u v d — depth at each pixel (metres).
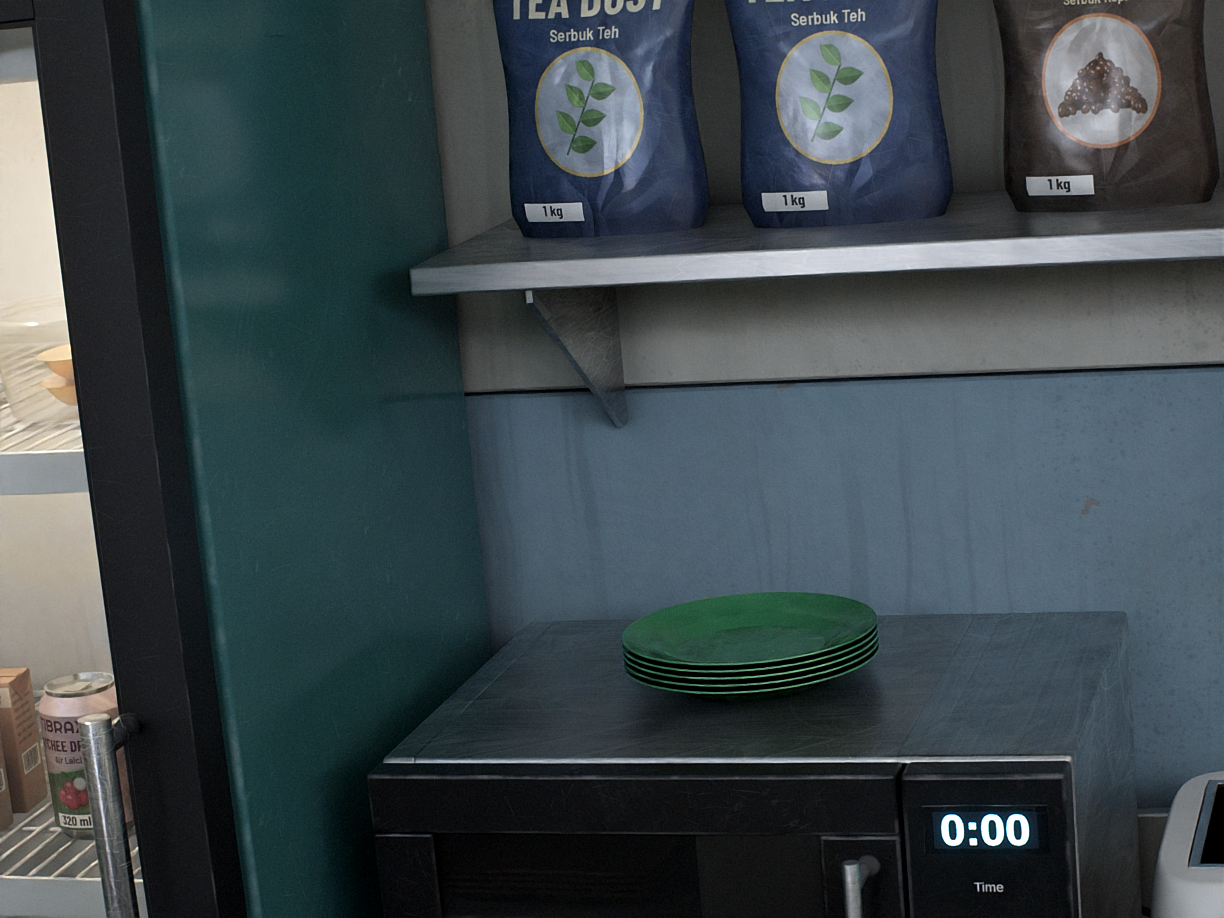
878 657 2.180
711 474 2.413
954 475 2.357
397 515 2.269
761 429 2.393
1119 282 2.286
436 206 2.379
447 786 2.005
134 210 1.834
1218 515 2.304
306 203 2.111
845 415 2.371
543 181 2.239
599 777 1.973
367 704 2.194
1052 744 1.938
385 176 2.268
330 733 2.120
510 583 2.483
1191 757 2.353
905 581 2.387
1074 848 1.914
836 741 1.991
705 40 2.334
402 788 2.015
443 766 2.024
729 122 2.344
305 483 2.092
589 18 2.214
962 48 2.279
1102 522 2.331
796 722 2.042
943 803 1.909
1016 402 2.329
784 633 2.174
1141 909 2.287
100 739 1.846
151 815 1.915
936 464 2.359
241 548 1.979
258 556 2.006
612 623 2.347
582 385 2.427
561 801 1.984
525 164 2.246
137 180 1.839
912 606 2.390
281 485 2.049
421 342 2.335
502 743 2.058
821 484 2.389
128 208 1.826
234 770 1.964
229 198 1.978
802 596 2.221
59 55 1.814
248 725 1.979
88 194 1.829
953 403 2.344
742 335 2.380
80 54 1.810
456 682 2.387
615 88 2.206
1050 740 1.946
